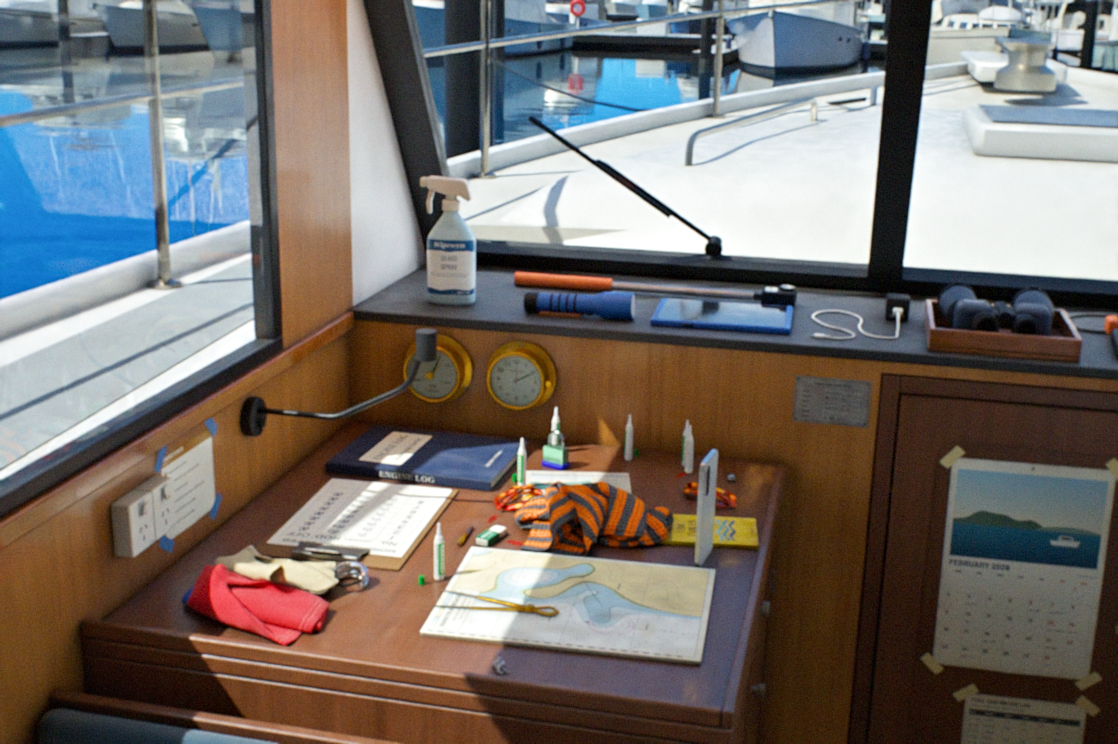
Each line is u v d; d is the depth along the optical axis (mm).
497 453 2317
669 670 1625
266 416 2129
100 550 1710
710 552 1969
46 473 1572
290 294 2224
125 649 1664
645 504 2149
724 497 2144
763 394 2335
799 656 2452
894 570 2360
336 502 2119
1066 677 2341
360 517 2061
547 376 2399
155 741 1541
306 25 2195
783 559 2409
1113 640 2304
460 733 1581
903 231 2569
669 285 2730
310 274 2298
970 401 2252
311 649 1659
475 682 1557
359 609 1768
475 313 2464
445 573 1882
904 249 2603
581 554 1950
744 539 2002
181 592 1805
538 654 1658
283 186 2161
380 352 2486
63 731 1565
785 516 2386
